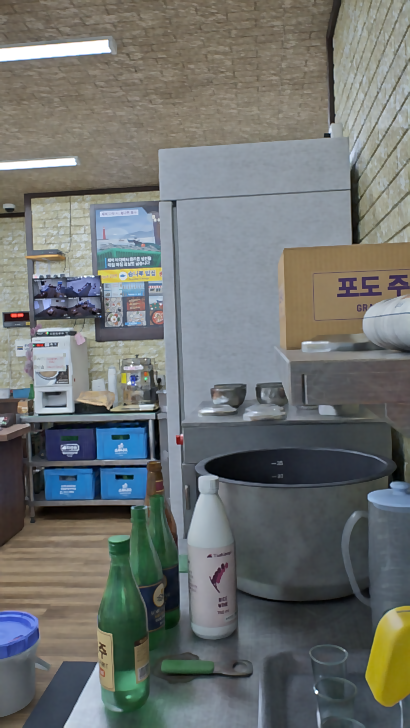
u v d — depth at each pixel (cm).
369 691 82.2
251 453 140.8
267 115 358.6
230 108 345.6
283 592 109.2
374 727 74.6
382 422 147.8
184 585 120.4
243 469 139.8
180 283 207.7
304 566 107.6
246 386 192.4
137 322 517.5
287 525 107.6
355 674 86.3
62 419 460.9
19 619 246.2
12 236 598.8
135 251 515.4
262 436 150.6
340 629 100.1
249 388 206.8
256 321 205.8
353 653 88.2
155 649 95.9
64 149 407.4
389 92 152.3
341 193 201.6
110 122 360.6
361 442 148.5
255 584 110.7
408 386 47.8
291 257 87.9
